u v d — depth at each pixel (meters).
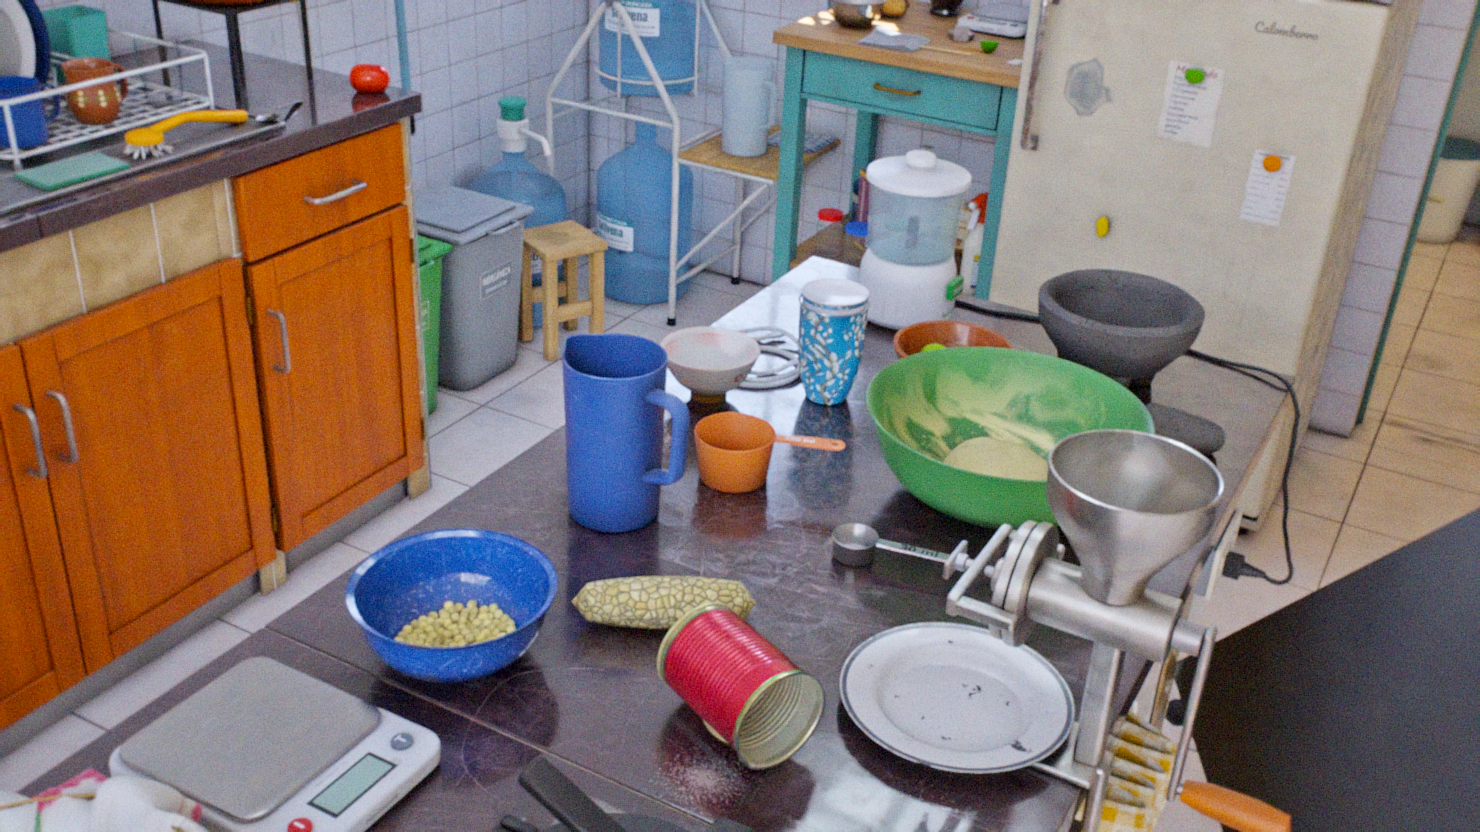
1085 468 1.151
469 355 3.540
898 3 3.476
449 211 3.478
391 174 2.761
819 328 1.696
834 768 1.192
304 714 1.174
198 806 1.056
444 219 3.430
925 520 1.538
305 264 2.620
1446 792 1.654
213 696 1.188
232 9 2.599
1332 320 3.321
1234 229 2.821
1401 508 3.320
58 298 2.218
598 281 3.747
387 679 1.265
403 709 1.230
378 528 3.032
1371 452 3.548
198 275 2.412
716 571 1.434
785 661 1.174
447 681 1.225
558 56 4.135
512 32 3.924
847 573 1.442
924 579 1.440
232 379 2.542
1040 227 3.013
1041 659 1.303
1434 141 3.275
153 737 1.143
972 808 1.160
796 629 1.356
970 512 1.457
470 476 3.234
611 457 1.439
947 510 1.476
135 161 2.324
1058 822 1.151
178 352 2.426
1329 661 1.823
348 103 2.672
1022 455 1.563
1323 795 1.861
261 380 2.616
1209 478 1.103
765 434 1.601
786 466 1.623
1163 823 2.384
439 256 3.302
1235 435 1.743
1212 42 2.706
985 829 1.140
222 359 2.516
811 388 1.745
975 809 1.159
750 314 1.984
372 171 2.713
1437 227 4.833
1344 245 3.055
